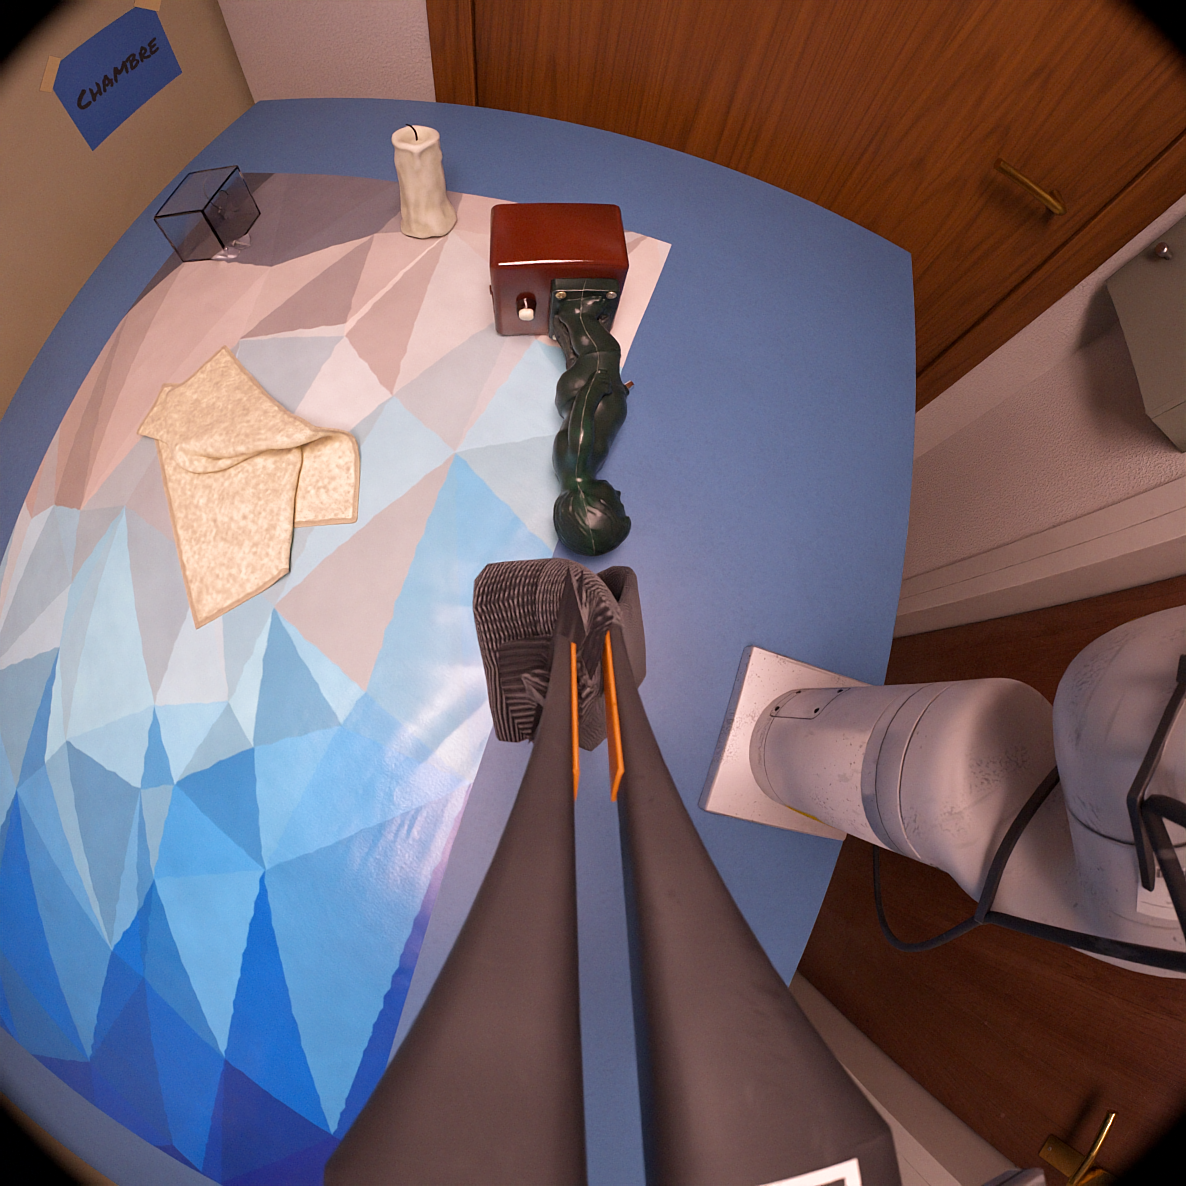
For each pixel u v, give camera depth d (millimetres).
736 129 526
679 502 406
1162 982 261
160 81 359
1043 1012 402
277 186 438
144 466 358
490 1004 57
